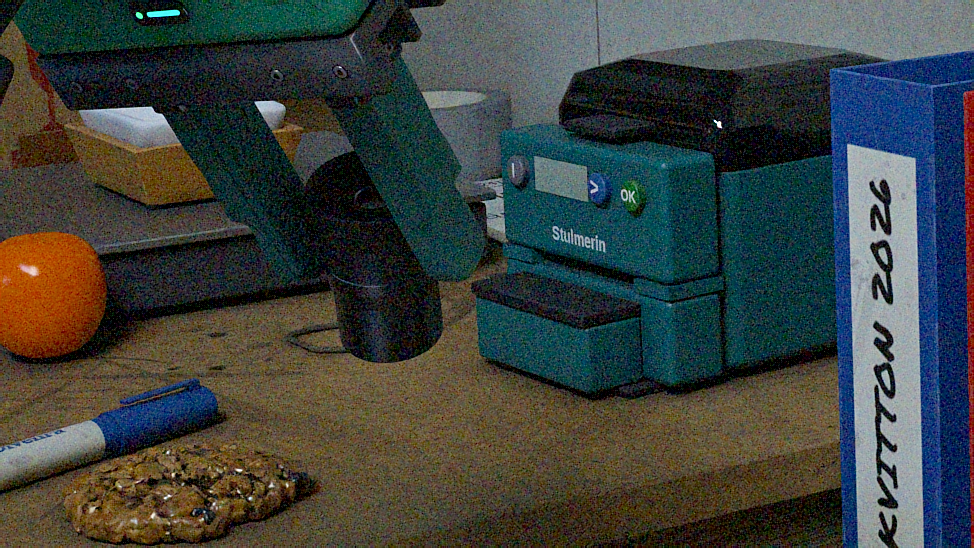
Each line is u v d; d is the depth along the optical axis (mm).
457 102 1579
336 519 851
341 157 680
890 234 774
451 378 1036
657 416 962
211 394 976
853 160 787
